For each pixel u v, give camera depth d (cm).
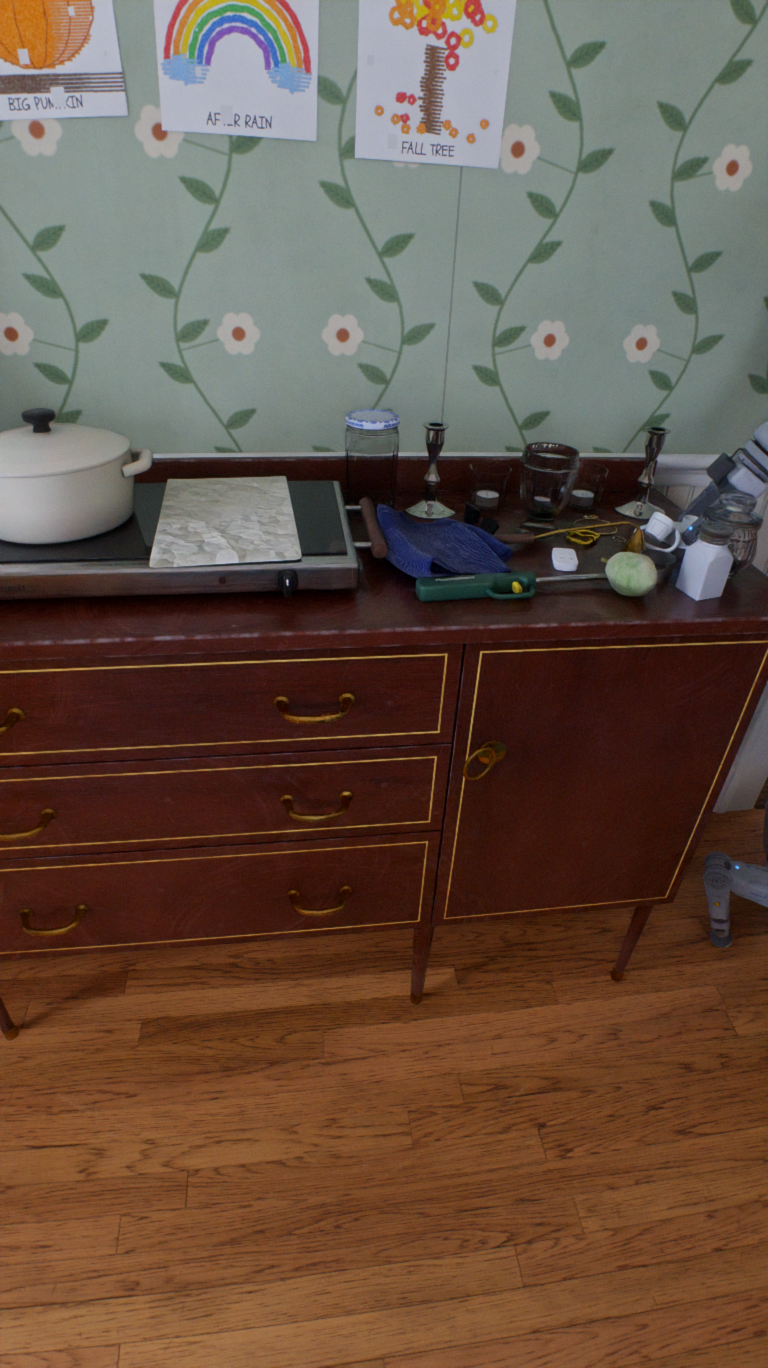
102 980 143.1
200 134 95.0
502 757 100.6
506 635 86.6
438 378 118.4
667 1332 98.7
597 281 112.6
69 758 91.0
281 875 109.3
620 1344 97.5
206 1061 130.4
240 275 105.8
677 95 99.0
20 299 103.5
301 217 102.4
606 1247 107.7
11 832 92.1
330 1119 122.9
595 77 96.7
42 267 101.5
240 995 141.9
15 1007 137.1
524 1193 114.0
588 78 96.6
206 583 86.0
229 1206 110.8
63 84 89.5
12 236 98.7
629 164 103.5
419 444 124.5
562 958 151.7
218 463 116.8
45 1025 134.5
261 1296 101.1
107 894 106.8
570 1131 122.3
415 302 111.1
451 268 108.9
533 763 102.4
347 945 152.7
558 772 104.2
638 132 101.2
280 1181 114.2
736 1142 121.1
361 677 89.7
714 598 94.2
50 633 80.4
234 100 93.1
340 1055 132.5
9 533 86.7
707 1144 120.8
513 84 96.1
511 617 87.5
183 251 102.9
